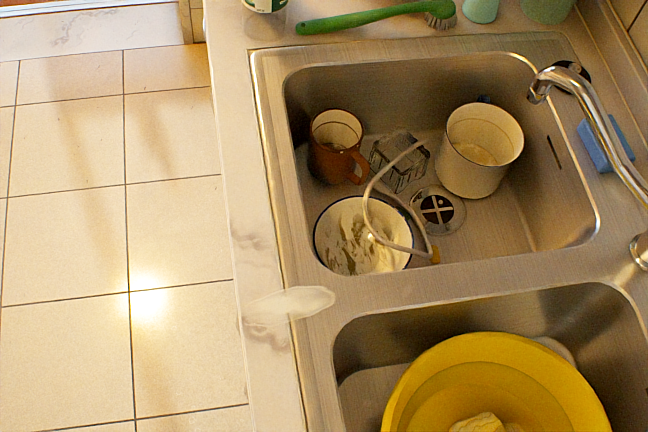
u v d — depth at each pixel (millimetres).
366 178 992
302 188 1034
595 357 877
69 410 1529
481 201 1051
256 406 695
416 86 1014
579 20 1039
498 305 811
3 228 1748
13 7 2153
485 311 819
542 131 968
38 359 1582
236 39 951
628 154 870
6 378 1551
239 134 867
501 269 799
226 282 1730
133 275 1716
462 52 974
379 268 964
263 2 884
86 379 1570
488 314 830
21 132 1908
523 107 1016
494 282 789
